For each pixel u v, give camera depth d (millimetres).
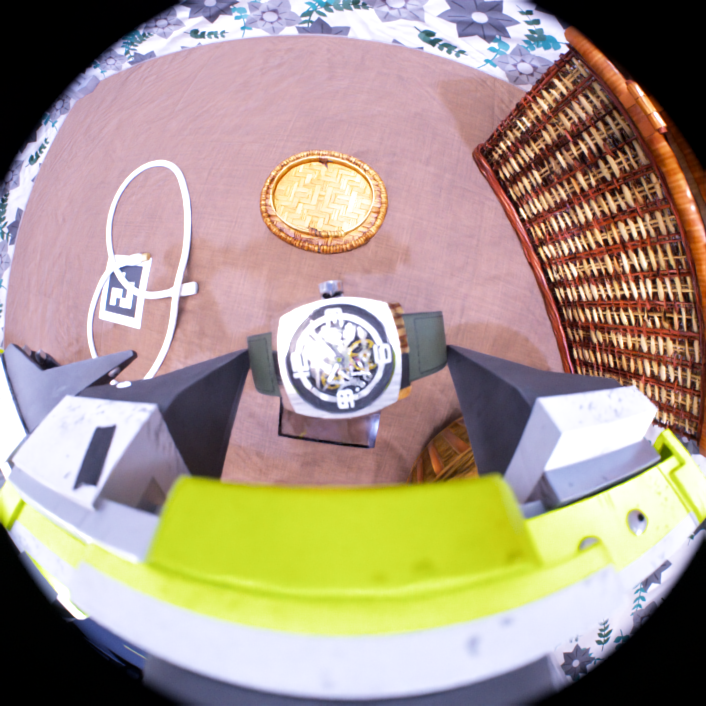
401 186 280
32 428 56
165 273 286
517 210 284
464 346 303
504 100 261
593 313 226
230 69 246
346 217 278
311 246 280
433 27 191
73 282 280
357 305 85
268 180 268
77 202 262
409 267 292
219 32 206
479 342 303
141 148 259
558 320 286
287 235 278
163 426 53
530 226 260
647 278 137
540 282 288
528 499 51
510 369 75
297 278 291
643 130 66
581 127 119
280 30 225
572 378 64
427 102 264
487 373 76
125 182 259
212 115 259
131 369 299
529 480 52
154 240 280
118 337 293
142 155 261
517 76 232
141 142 257
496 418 70
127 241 278
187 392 64
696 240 71
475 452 83
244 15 177
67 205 261
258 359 97
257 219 282
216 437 79
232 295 292
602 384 59
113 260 273
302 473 318
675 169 61
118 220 273
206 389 75
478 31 172
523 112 175
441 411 311
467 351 100
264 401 306
